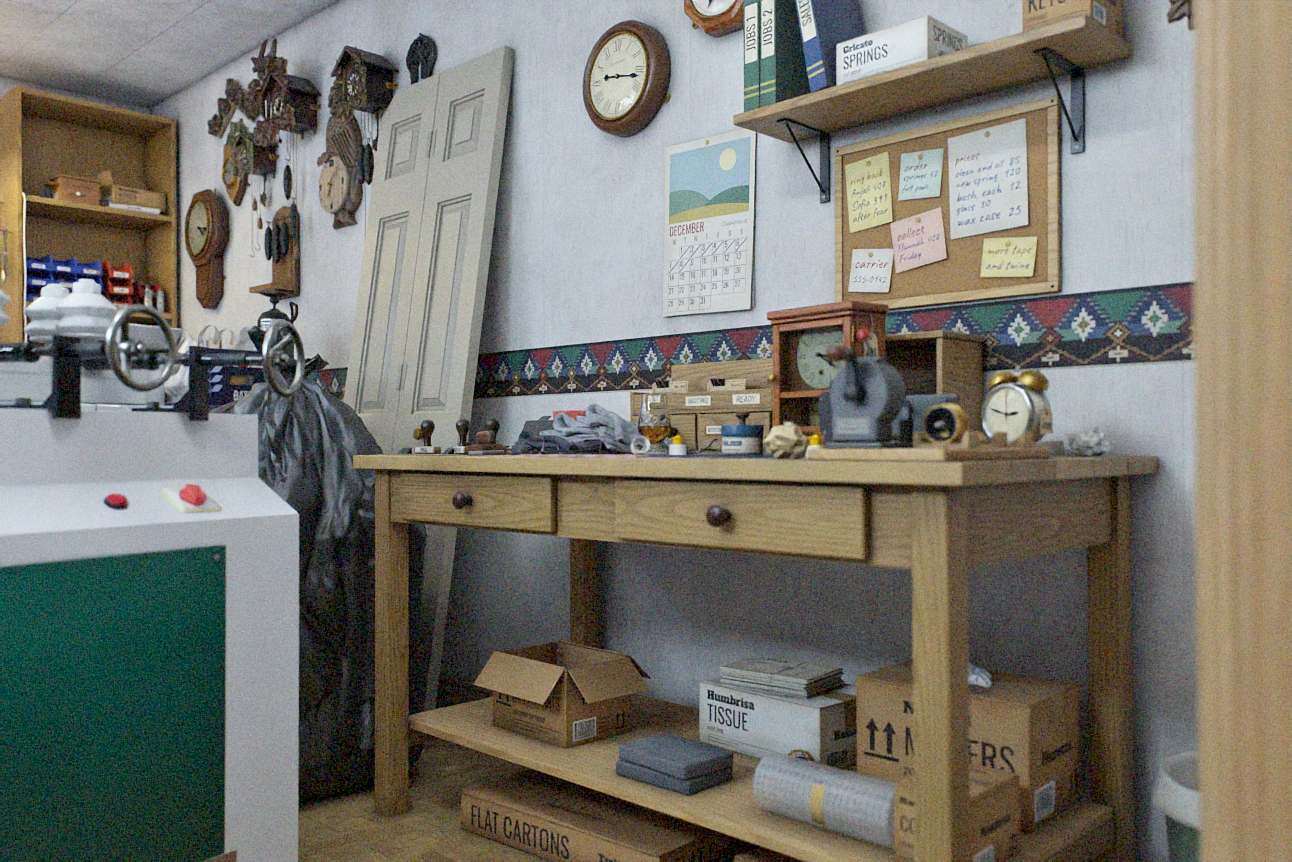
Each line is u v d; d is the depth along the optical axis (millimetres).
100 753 1489
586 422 2112
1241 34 714
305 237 3743
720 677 2094
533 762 1957
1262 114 690
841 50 1970
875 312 1812
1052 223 1848
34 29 3829
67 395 1551
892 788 1741
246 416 1824
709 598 2416
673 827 1931
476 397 3039
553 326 2802
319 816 2211
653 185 2545
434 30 3189
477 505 1973
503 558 2949
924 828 1334
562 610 2773
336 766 2298
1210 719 763
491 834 2071
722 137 2386
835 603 2176
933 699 1326
